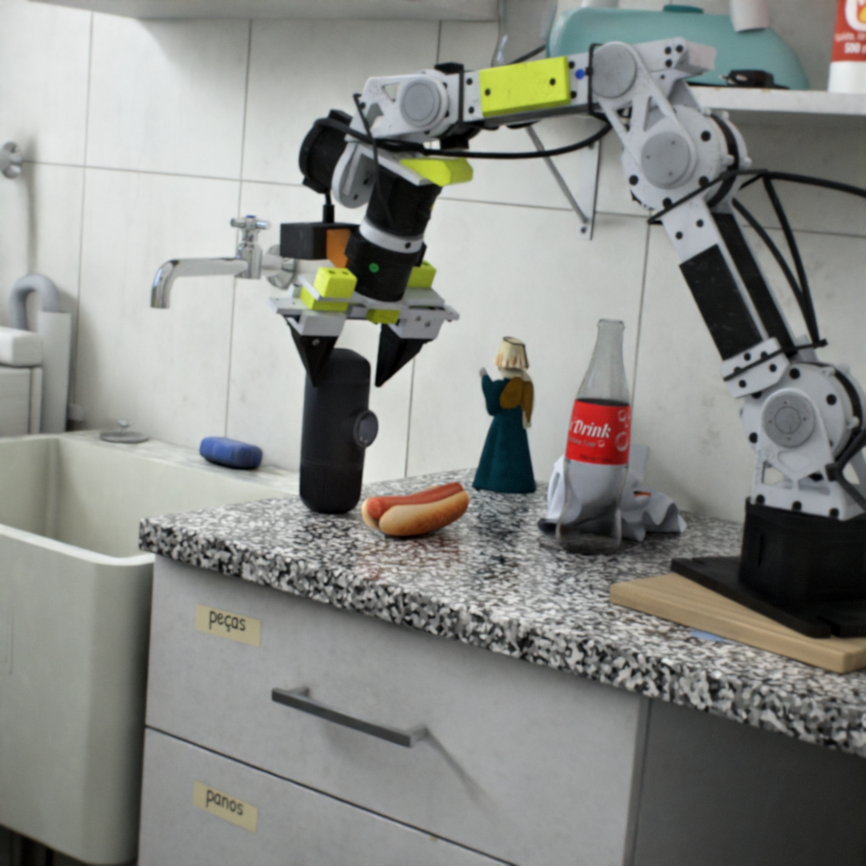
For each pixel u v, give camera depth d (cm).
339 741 138.6
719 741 132.0
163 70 216.1
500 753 128.4
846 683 114.5
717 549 155.3
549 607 128.8
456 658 130.4
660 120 130.9
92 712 154.6
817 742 109.9
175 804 151.5
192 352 216.5
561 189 174.0
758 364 127.5
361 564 137.9
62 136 229.1
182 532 145.5
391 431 197.0
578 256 179.3
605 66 131.9
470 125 141.6
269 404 208.8
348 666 137.4
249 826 145.8
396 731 130.7
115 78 221.8
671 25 158.4
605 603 131.5
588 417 146.1
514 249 184.4
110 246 224.7
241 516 152.9
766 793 141.2
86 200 227.0
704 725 129.4
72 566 154.1
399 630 133.8
